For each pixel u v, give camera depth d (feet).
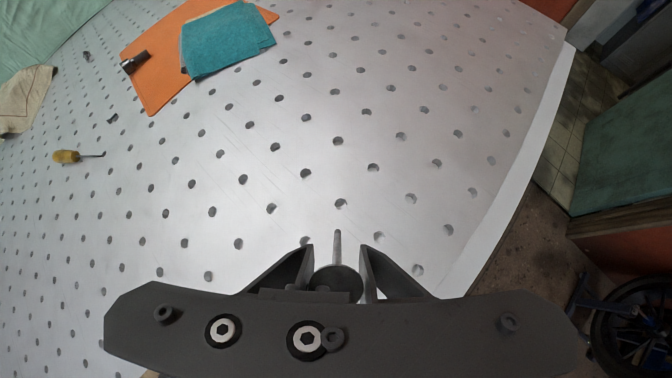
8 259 0.825
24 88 1.222
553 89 0.811
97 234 0.802
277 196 0.768
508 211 0.672
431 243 0.667
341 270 0.287
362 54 0.943
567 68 0.846
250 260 0.708
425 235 0.677
